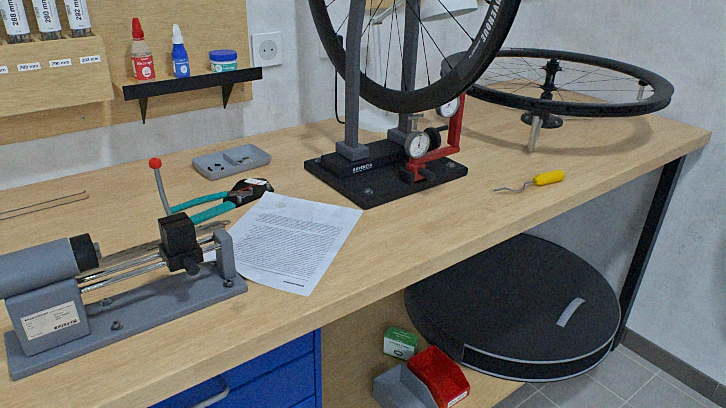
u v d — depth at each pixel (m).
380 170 1.141
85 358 0.661
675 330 1.780
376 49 1.402
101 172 1.147
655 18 1.566
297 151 1.279
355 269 0.849
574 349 1.532
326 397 1.471
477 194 1.098
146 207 1.013
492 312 1.668
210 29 1.177
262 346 0.723
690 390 1.768
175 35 1.079
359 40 1.010
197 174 1.150
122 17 1.057
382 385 1.481
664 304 1.789
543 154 1.302
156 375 0.640
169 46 1.137
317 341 0.884
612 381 1.799
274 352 0.825
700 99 1.525
